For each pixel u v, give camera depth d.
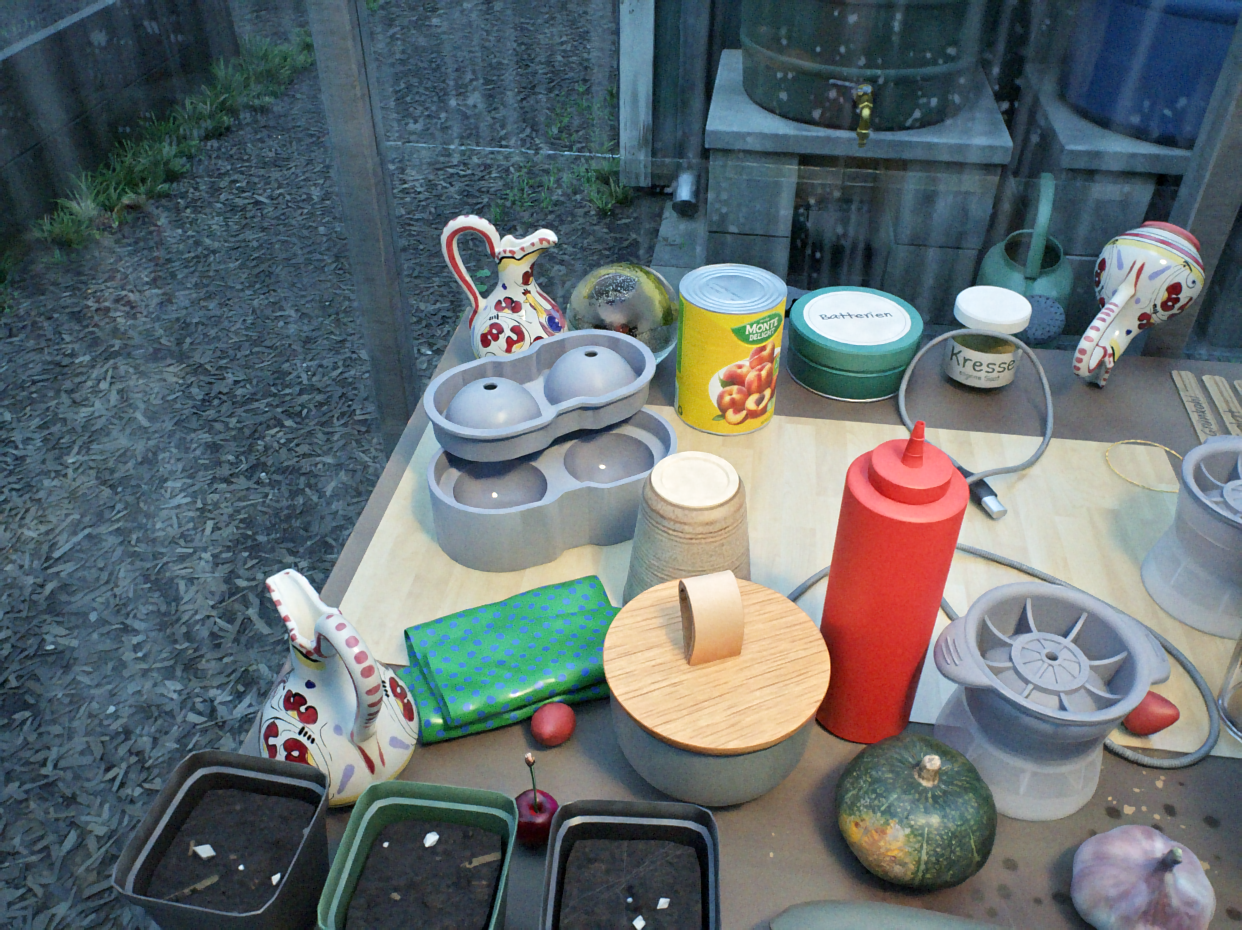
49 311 2.490
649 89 2.814
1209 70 2.026
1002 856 0.505
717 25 2.713
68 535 1.870
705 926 0.423
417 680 0.573
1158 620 0.626
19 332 2.416
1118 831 0.477
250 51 3.743
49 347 2.367
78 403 2.198
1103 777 0.540
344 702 0.485
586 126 3.459
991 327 0.776
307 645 0.462
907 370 0.798
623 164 2.952
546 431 0.664
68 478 1.999
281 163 3.214
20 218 2.678
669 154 2.941
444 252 0.768
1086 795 0.521
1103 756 0.550
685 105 2.758
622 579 0.651
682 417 0.782
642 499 0.575
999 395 0.815
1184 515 0.611
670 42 2.755
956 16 2.074
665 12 2.711
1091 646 0.525
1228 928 0.477
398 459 0.747
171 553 1.830
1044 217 2.044
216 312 2.490
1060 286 2.084
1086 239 2.283
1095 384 0.828
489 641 0.576
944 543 0.470
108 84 2.987
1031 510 0.705
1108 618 0.514
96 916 1.313
